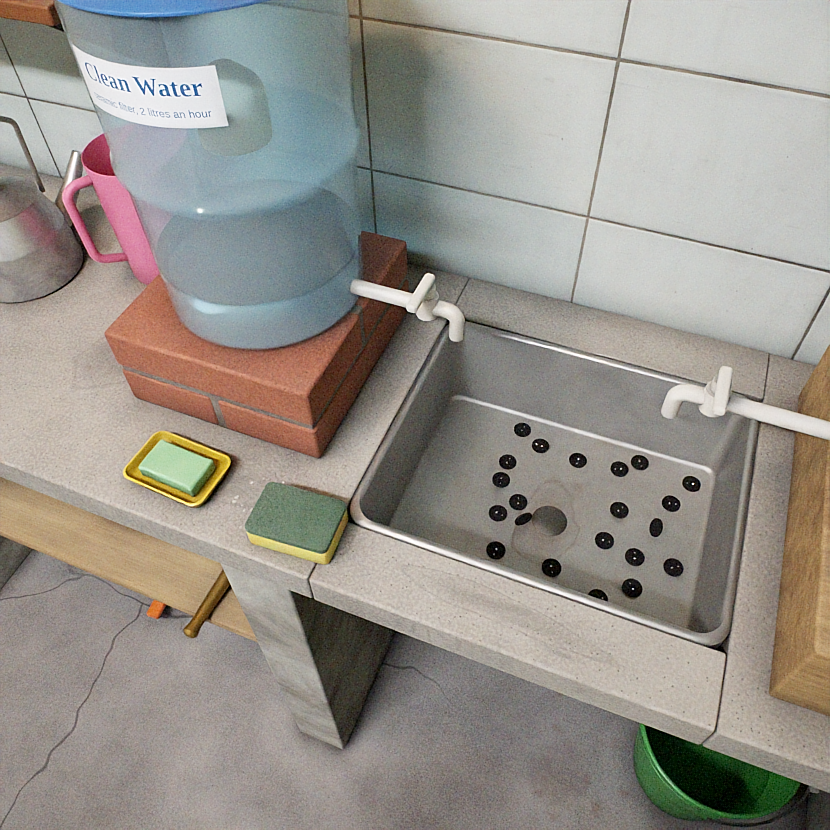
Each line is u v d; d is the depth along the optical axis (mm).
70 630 1633
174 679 1561
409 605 747
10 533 1311
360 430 891
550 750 1461
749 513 810
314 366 795
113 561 1273
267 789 1422
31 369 963
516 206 953
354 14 842
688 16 712
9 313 1032
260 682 1555
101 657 1593
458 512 990
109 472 856
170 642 1613
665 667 703
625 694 687
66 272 1060
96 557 1278
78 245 1093
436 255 1067
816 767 644
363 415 905
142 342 823
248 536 783
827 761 646
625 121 815
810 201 801
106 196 940
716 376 687
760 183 808
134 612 1659
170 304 861
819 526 683
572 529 971
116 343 839
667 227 892
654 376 943
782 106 740
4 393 937
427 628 741
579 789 1415
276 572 786
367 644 1392
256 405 822
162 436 876
